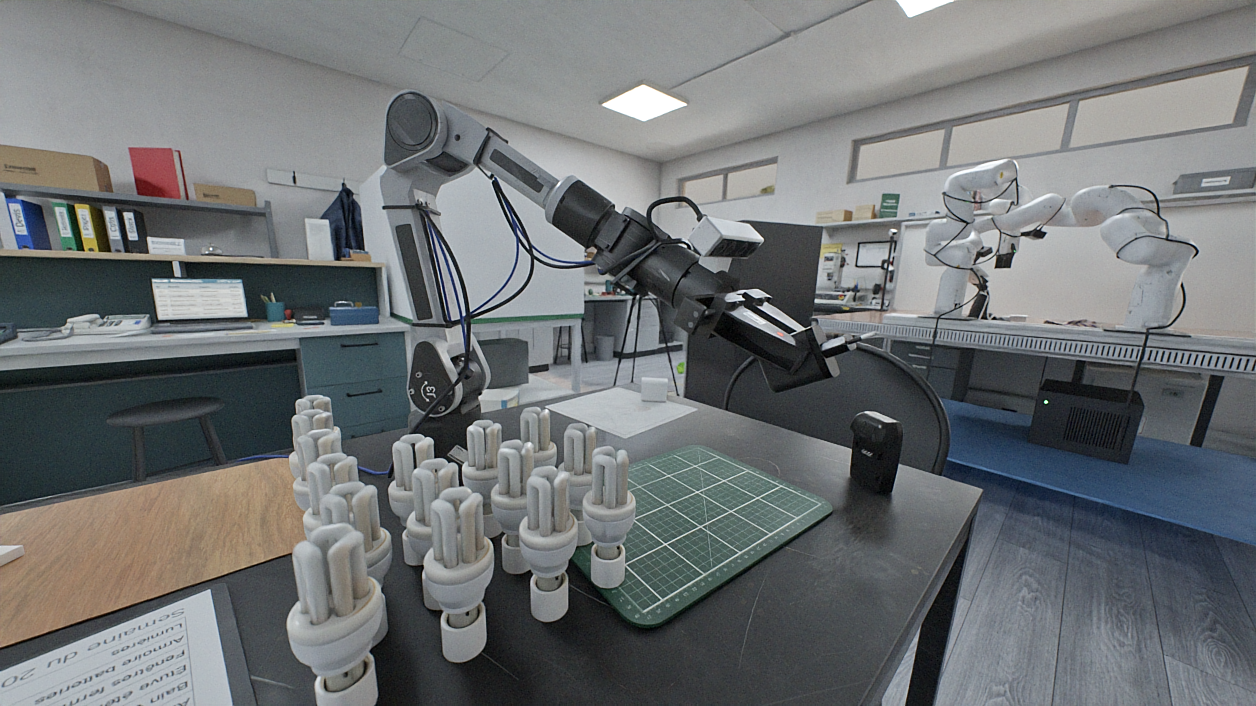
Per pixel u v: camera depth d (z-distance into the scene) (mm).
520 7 2502
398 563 366
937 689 570
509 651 283
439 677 263
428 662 273
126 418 1485
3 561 350
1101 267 2220
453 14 2585
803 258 2556
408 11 2565
